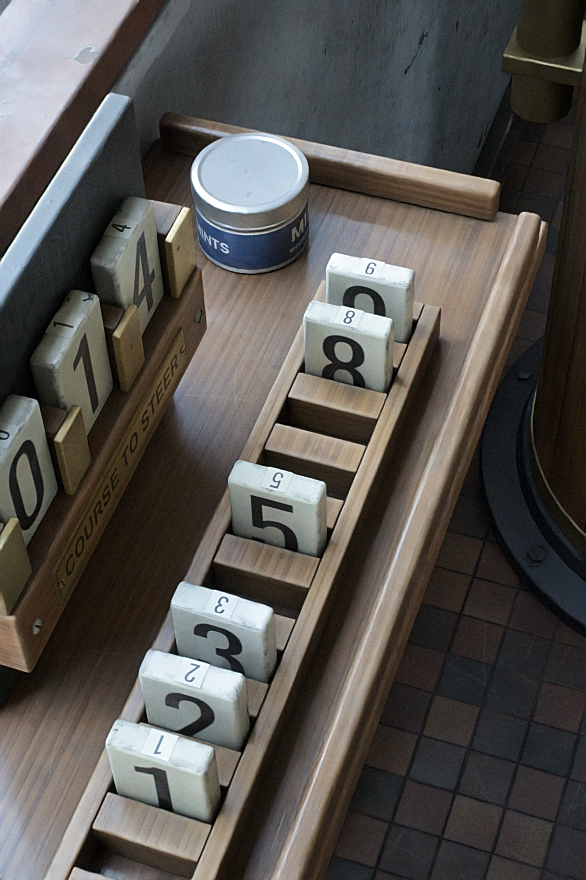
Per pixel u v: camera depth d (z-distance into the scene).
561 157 2.377
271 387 0.864
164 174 0.972
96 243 0.716
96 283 0.717
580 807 1.731
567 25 1.550
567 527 1.877
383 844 1.711
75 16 0.895
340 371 0.833
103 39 0.882
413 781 1.756
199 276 0.788
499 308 0.863
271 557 0.769
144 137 0.982
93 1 0.903
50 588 0.696
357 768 0.730
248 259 0.906
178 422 0.851
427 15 1.676
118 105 0.712
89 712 0.744
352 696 0.718
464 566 1.930
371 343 0.809
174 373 0.784
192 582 0.760
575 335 1.691
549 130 2.415
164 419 0.852
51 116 0.842
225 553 0.771
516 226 0.903
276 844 0.701
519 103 1.636
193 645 0.728
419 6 1.629
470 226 0.937
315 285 0.910
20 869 0.697
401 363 0.843
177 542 0.802
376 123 1.573
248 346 0.883
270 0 1.155
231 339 0.886
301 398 0.830
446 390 0.859
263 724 0.712
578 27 1.562
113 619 0.775
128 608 0.779
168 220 0.755
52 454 0.690
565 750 1.774
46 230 0.664
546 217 2.299
